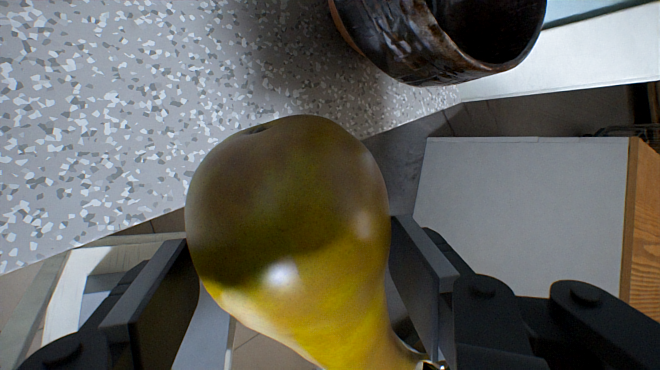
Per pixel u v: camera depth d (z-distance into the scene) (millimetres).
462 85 454
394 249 104
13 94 118
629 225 884
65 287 640
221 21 160
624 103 3195
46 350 54
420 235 93
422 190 1490
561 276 972
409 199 1486
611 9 317
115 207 134
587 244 945
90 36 131
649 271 945
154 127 142
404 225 100
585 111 2650
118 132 135
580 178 1008
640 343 54
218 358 702
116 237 708
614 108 3033
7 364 295
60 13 126
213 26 158
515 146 1203
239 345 1038
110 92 134
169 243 93
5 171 116
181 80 149
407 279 92
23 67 119
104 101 133
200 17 155
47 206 122
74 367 53
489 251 1165
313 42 189
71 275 646
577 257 955
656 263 986
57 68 125
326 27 194
